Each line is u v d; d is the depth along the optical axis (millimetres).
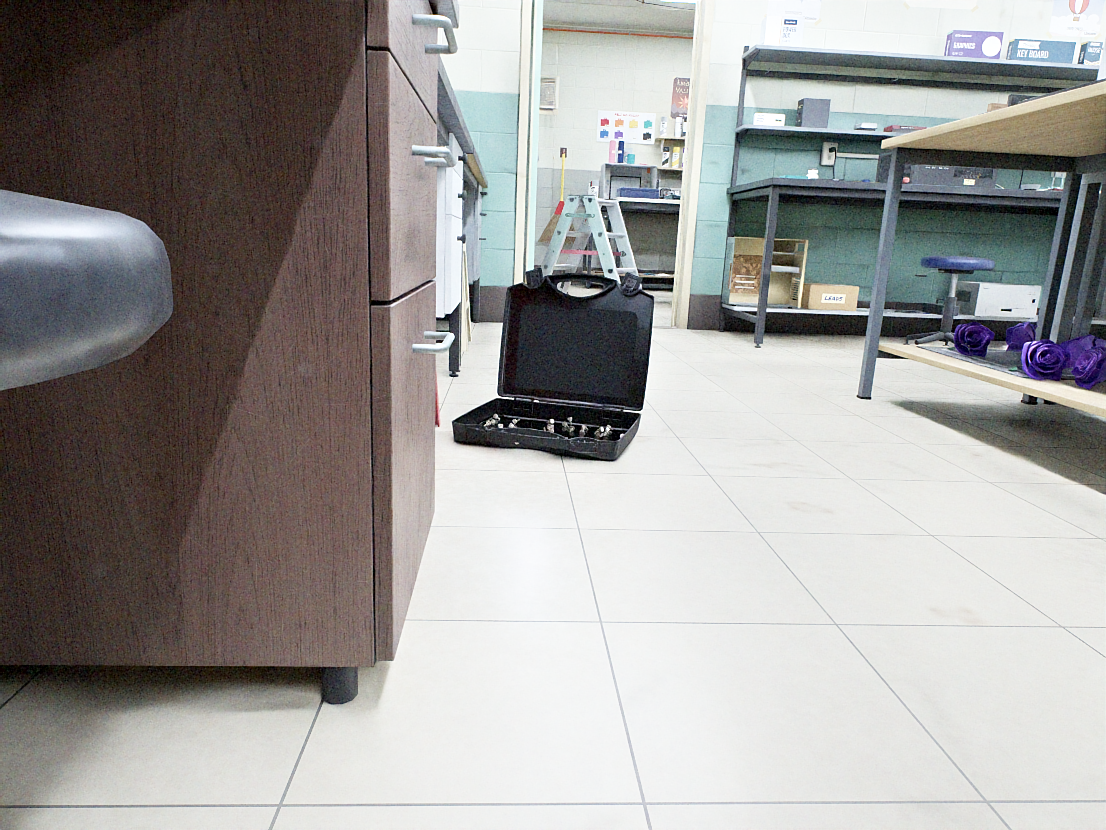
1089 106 1513
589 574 1034
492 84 3811
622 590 991
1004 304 3905
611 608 940
